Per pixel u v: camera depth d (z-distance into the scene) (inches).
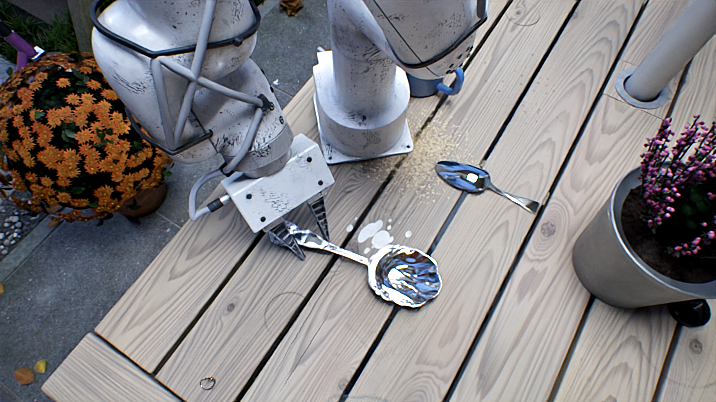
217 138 16.80
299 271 22.68
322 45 67.81
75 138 38.43
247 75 16.47
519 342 21.18
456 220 23.84
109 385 20.39
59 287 52.03
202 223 23.82
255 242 23.72
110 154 39.64
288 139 18.48
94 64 41.72
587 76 27.99
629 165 25.27
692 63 28.50
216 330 21.44
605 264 19.49
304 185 19.91
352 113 22.99
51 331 49.91
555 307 21.88
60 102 39.68
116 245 54.22
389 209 24.16
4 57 65.45
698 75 28.04
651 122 26.52
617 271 18.90
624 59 28.60
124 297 22.14
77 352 21.01
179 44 12.79
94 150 39.01
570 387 20.35
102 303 51.23
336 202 24.32
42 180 38.49
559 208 24.14
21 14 70.70
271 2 71.71
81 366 20.74
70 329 50.00
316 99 26.19
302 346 21.14
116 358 20.89
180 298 22.12
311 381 20.48
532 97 27.31
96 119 40.51
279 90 64.31
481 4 13.26
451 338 21.25
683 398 20.13
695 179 16.21
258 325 21.54
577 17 30.15
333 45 20.07
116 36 12.10
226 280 22.89
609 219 18.27
